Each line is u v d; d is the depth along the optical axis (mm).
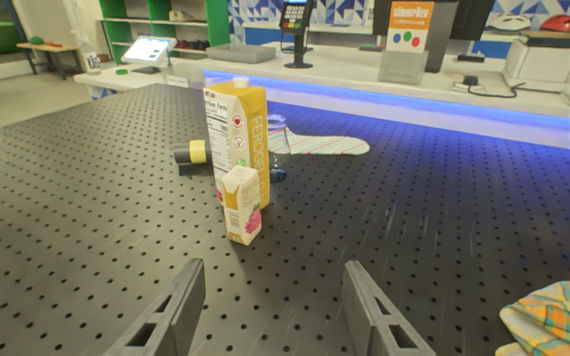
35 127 766
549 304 293
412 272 369
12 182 543
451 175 568
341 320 315
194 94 1023
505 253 397
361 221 452
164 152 647
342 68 1063
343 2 2550
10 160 614
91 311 323
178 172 575
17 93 3917
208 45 3175
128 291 344
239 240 405
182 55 3633
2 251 397
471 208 481
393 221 452
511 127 817
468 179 556
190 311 93
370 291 93
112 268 373
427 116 904
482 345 293
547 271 371
